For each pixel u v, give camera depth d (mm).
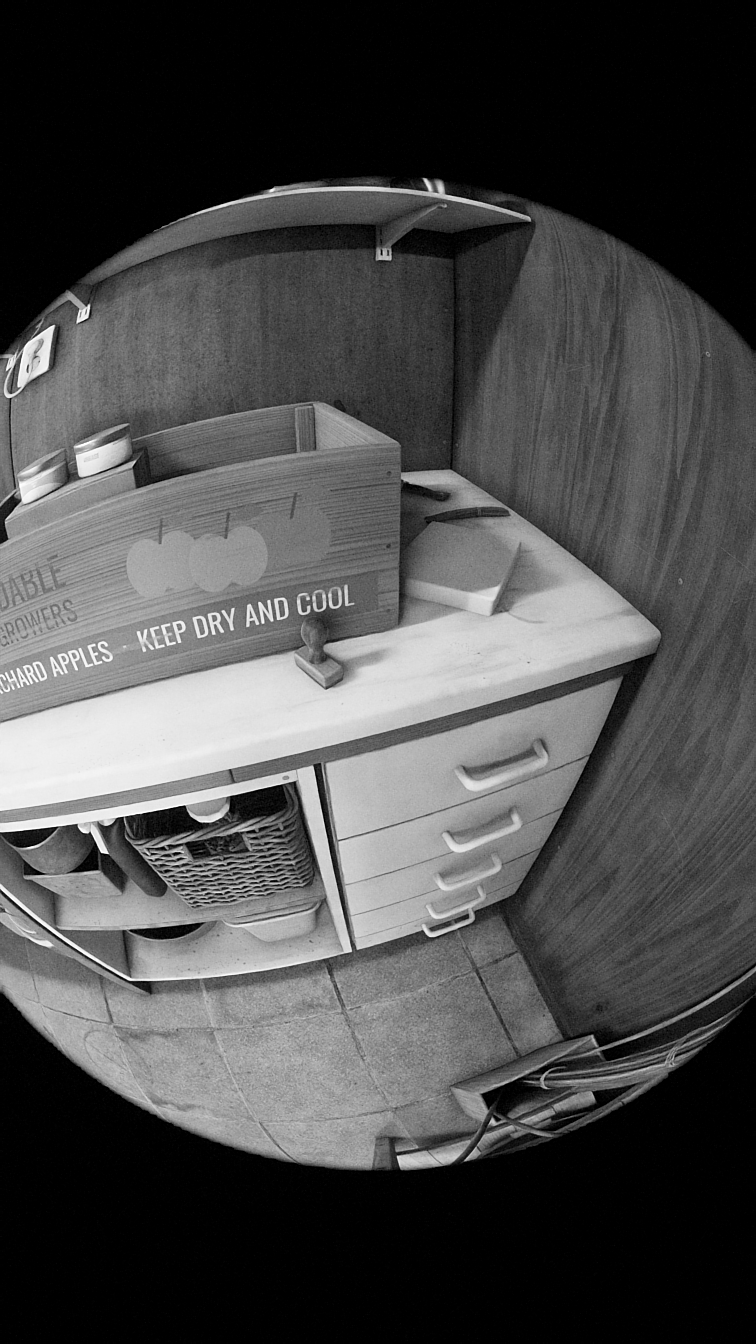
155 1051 728
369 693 418
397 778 525
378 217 423
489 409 715
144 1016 822
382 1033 878
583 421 512
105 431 451
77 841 540
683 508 403
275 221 384
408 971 1021
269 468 341
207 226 303
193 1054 758
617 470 488
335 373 717
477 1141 252
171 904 652
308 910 770
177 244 353
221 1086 684
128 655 397
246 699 412
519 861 860
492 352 636
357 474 369
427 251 561
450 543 591
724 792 411
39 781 327
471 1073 761
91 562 329
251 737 380
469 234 488
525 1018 879
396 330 686
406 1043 852
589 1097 489
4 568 288
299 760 449
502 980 981
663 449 399
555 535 659
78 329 437
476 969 1015
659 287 234
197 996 915
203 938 902
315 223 440
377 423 810
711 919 408
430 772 539
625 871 618
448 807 613
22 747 354
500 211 301
